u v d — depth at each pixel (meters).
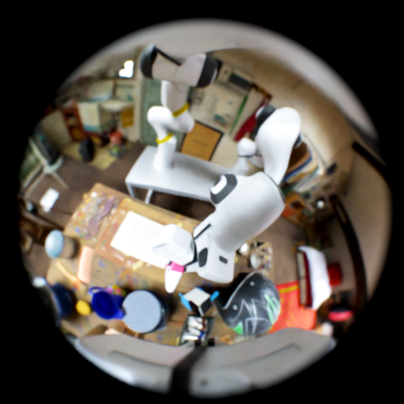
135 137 1.593
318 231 2.430
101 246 0.297
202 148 1.641
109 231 0.339
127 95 0.862
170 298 0.322
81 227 0.282
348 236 1.276
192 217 1.383
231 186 0.180
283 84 0.585
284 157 0.207
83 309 0.132
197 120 1.292
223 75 0.673
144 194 1.260
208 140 1.525
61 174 0.743
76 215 0.287
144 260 0.352
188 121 0.410
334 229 2.011
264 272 0.543
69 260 0.200
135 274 0.318
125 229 0.374
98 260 0.272
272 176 0.249
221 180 0.214
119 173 1.235
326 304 1.202
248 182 0.155
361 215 0.827
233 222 0.147
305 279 1.472
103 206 0.372
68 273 0.171
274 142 0.197
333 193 1.487
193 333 0.251
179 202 1.416
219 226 0.160
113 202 0.403
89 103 0.585
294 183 1.370
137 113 1.190
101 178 1.076
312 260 1.507
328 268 1.626
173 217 0.504
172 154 0.592
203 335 0.246
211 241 0.156
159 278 0.342
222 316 0.260
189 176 0.727
